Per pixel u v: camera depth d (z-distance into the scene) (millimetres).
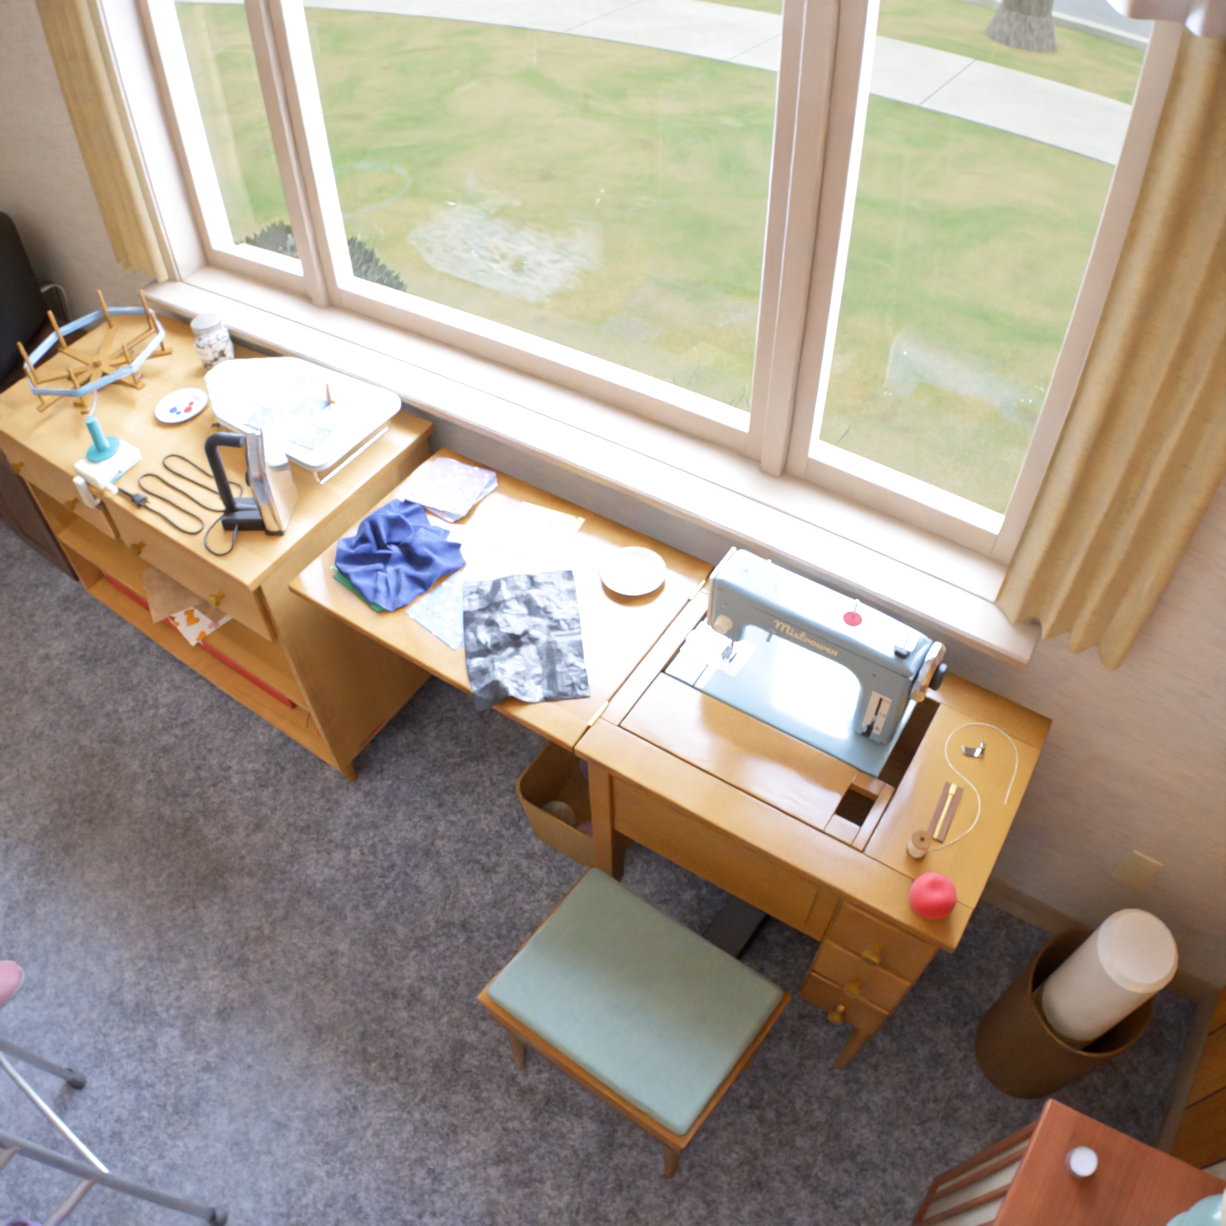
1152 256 955
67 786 2274
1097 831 1709
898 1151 1704
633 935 1537
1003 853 1922
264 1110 1771
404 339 2017
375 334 2035
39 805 2235
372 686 2151
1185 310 974
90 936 2009
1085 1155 1032
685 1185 1682
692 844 1479
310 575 1687
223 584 1756
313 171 1855
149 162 2007
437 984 1961
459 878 2125
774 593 1377
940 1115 1746
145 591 2236
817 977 1528
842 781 1398
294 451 1762
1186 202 900
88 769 2308
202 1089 1793
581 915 1562
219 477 1663
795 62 1182
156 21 1795
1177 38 886
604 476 1715
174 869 2130
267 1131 1742
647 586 1649
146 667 2526
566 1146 1737
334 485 1812
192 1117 1752
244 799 2257
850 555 1577
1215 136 841
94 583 2560
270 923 2047
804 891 1380
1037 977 1793
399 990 1951
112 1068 1809
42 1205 1599
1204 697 1366
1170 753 1480
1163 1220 976
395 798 2261
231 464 1865
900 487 1603
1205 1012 1778
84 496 1848
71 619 2646
